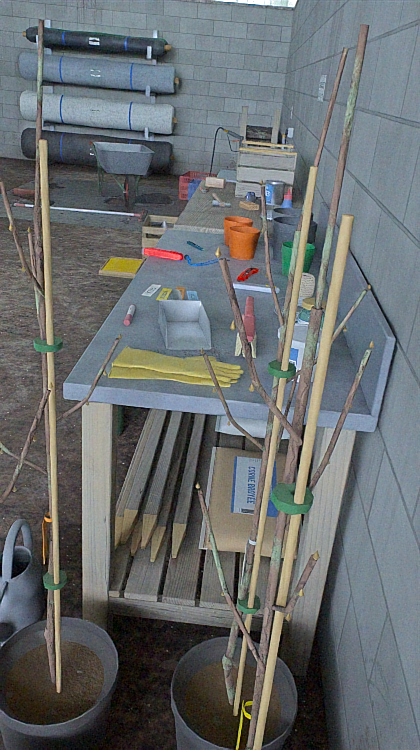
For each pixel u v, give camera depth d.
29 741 1.311
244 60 9.469
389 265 1.431
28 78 9.473
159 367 1.432
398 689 1.055
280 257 2.414
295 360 1.424
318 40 4.175
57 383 3.184
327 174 2.827
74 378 1.375
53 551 1.228
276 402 1.052
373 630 1.244
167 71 9.224
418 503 1.044
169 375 1.427
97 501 1.525
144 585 1.680
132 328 1.672
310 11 5.371
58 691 1.392
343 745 1.402
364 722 1.247
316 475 0.746
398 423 1.215
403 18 1.587
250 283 2.078
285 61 9.434
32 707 1.358
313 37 4.669
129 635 1.801
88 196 7.855
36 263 1.007
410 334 1.198
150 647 1.770
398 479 1.175
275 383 1.069
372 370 1.352
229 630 1.846
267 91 9.620
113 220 6.731
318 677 1.728
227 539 1.778
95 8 9.337
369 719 1.213
